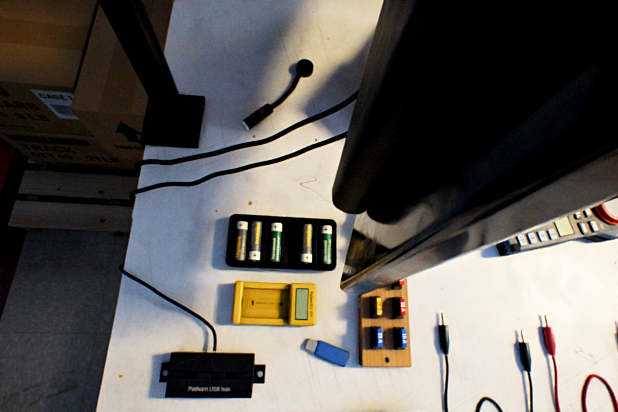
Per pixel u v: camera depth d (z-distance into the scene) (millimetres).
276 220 470
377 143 179
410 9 123
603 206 493
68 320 1226
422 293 468
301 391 416
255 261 444
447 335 443
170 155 489
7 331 1197
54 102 941
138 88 881
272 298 437
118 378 399
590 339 473
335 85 554
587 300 490
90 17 948
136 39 340
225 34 562
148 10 958
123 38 338
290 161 505
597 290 496
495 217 101
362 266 233
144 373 404
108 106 857
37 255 1280
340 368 428
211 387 388
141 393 397
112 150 1037
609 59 66
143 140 482
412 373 435
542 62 88
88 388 1171
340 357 424
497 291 480
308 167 506
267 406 407
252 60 552
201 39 554
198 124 499
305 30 581
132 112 859
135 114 859
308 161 508
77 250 1300
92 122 895
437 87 132
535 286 488
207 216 468
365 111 183
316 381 421
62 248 1297
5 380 1154
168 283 437
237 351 422
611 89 63
